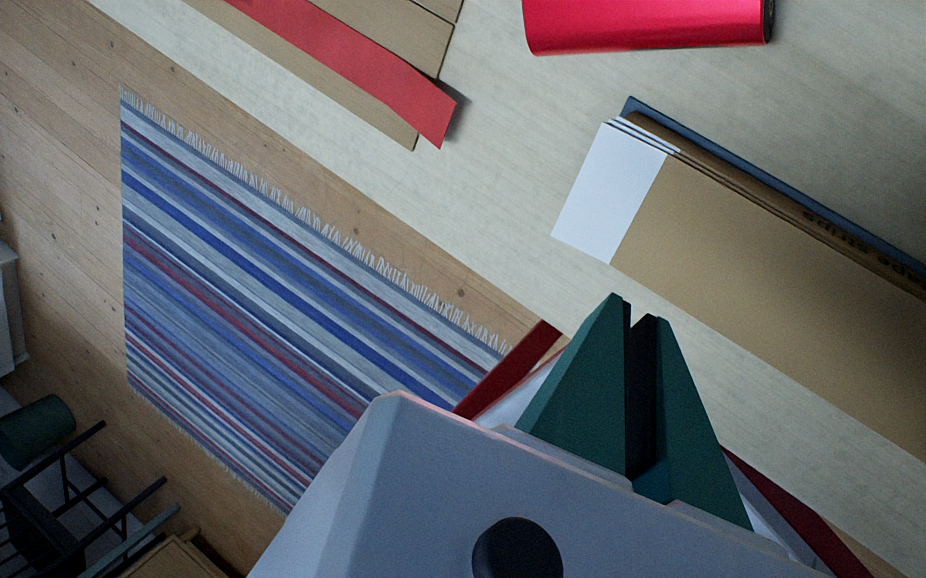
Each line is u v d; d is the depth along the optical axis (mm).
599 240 256
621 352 102
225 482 2495
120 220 2115
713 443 98
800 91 219
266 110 346
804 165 228
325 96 323
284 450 2175
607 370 98
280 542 65
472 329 1545
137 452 2801
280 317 1889
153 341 2321
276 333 1930
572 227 258
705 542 54
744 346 246
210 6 333
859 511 271
